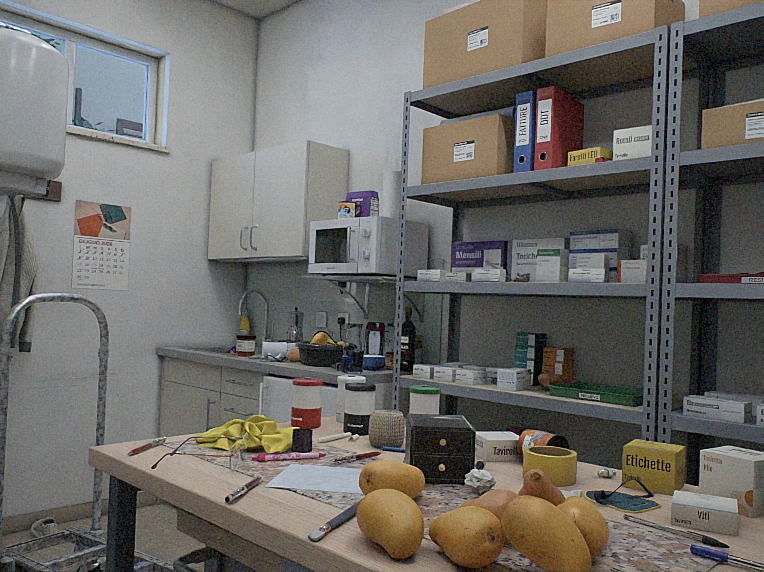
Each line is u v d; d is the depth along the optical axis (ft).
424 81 9.176
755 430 6.075
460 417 3.991
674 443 7.836
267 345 10.906
